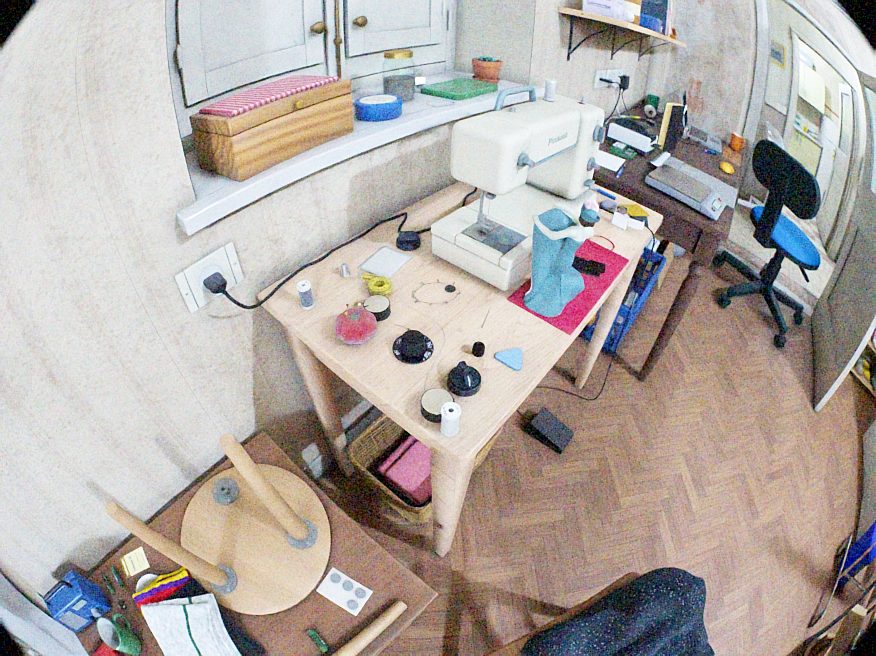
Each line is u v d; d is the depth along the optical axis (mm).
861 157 1550
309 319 696
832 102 2619
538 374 625
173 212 535
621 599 567
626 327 1546
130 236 489
